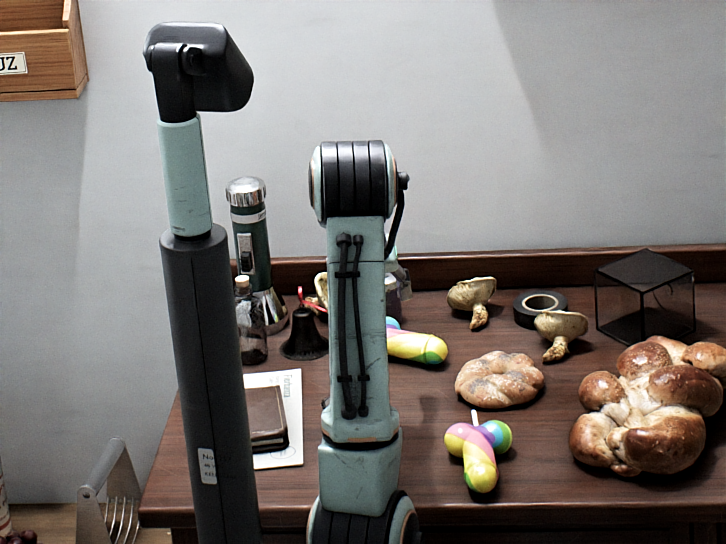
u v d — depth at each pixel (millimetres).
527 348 2020
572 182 2131
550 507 1738
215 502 1444
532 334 2049
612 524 1765
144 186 2199
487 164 2136
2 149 2205
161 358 2278
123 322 2267
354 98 2128
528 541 1780
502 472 1795
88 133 2184
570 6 2059
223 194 2190
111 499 2358
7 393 2322
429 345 1990
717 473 1759
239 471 1440
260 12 2106
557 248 2147
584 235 2152
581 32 2068
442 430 1878
